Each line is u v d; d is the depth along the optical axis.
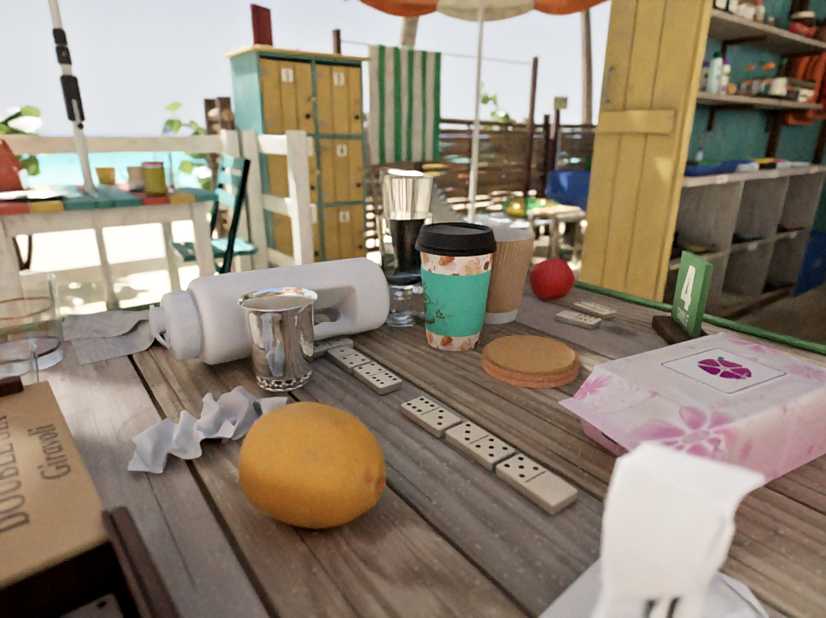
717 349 0.420
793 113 2.983
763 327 2.744
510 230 0.691
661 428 0.337
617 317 0.686
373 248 4.037
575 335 0.622
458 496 0.345
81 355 0.555
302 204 2.478
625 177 2.117
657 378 0.371
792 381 0.367
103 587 0.242
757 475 0.176
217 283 0.496
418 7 3.686
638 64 1.986
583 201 4.606
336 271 0.565
